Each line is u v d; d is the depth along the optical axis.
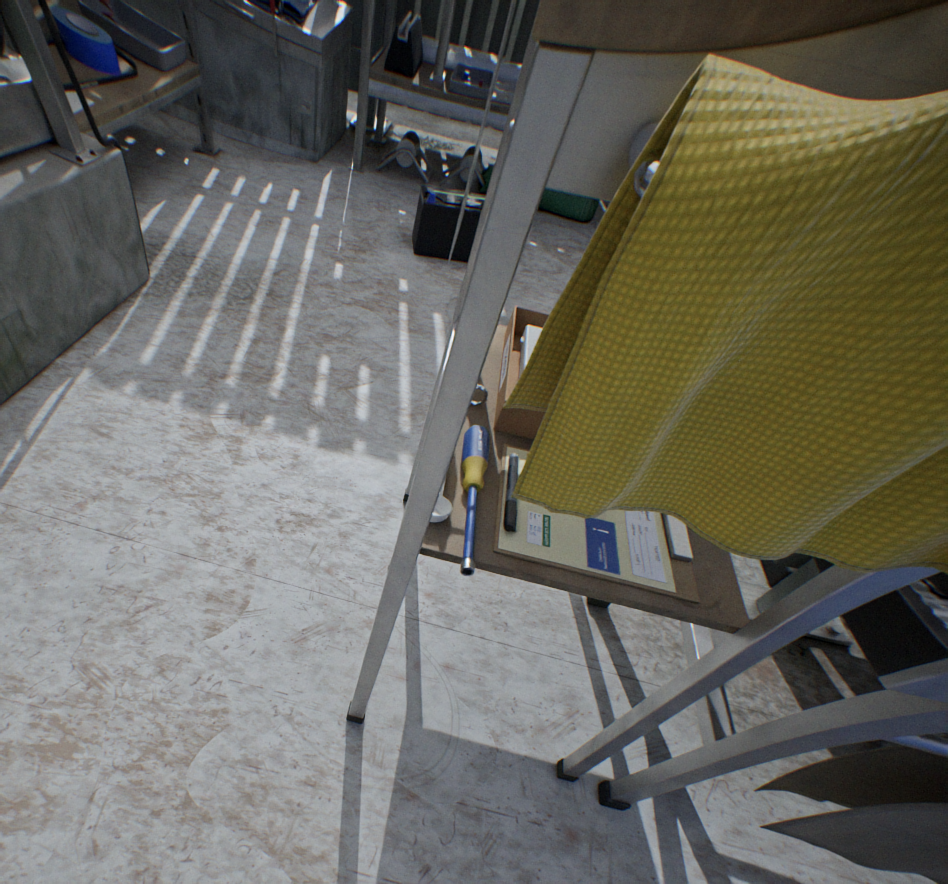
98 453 1.164
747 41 0.240
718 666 0.546
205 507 1.111
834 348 0.248
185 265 1.749
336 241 2.035
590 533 0.582
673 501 0.336
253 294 1.694
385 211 2.298
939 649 0.456
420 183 2.584
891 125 0.210
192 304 1.604
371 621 0.993
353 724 0.864
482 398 0.725
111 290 1.490
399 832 0.774
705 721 0.710
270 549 1.066
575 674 0.983
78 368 1.338
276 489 1.174
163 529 1.060
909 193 0.217
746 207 0.213
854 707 0.554
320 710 0.871
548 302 1.962
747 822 0.857
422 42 2.499
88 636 0.896
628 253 0.231
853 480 0.273
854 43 0.247
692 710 0.971
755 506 0.304
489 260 0.304
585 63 0.246
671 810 0.850
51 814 0.728
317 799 0.786
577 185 0.275
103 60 1.918
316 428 1.326
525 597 1.081
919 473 0.288
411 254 2.058
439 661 0.960
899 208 0.219
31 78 1.284
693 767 0.696
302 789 0.792
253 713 0.853
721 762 0.666
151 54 2.061
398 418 1.399
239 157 2.428
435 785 0.823
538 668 0.980
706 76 0.212
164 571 0.998
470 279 0.315
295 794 0.786
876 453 0.262
